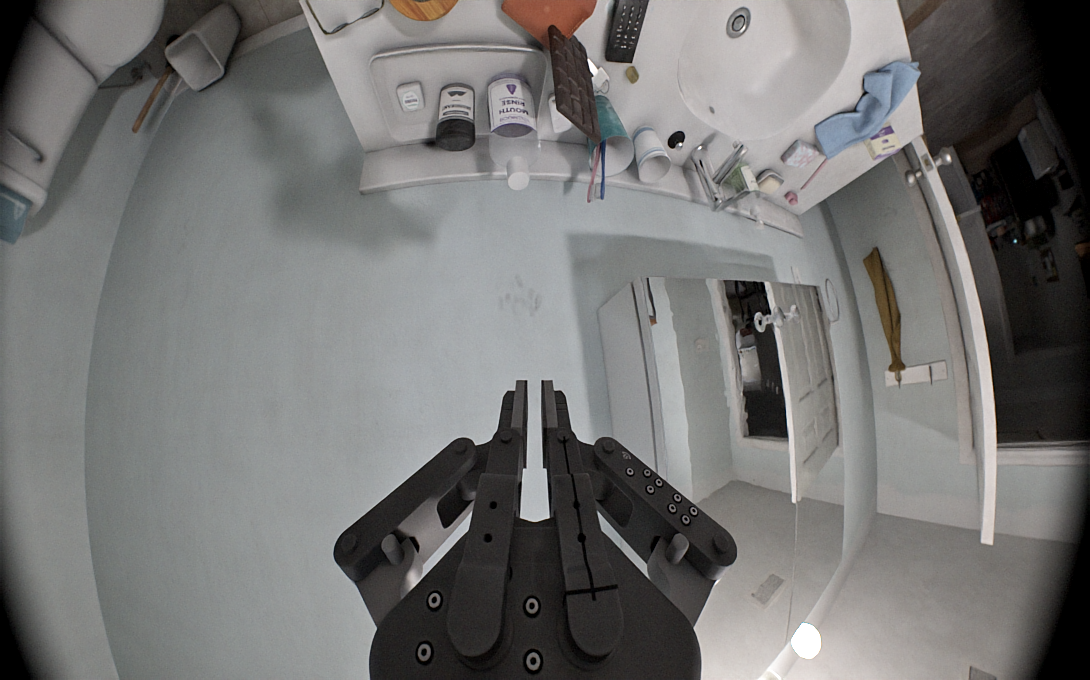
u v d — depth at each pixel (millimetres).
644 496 68
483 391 379
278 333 321
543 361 404
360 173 397
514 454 86
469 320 393
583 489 67
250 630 205
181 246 276
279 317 325
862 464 627
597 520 58
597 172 419
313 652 235
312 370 328
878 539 518
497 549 52
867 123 231
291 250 347
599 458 83
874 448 695
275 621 227
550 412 108
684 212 534
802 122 336
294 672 213
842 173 434
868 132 241
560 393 127
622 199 496
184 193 288
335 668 239
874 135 255
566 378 406
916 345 498
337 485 308
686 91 390
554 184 468
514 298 412
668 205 525
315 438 312
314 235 361
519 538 60
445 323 385
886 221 598
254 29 374
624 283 458
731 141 442
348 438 325
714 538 51
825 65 222
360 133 347
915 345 504
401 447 341
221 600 197
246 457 272
